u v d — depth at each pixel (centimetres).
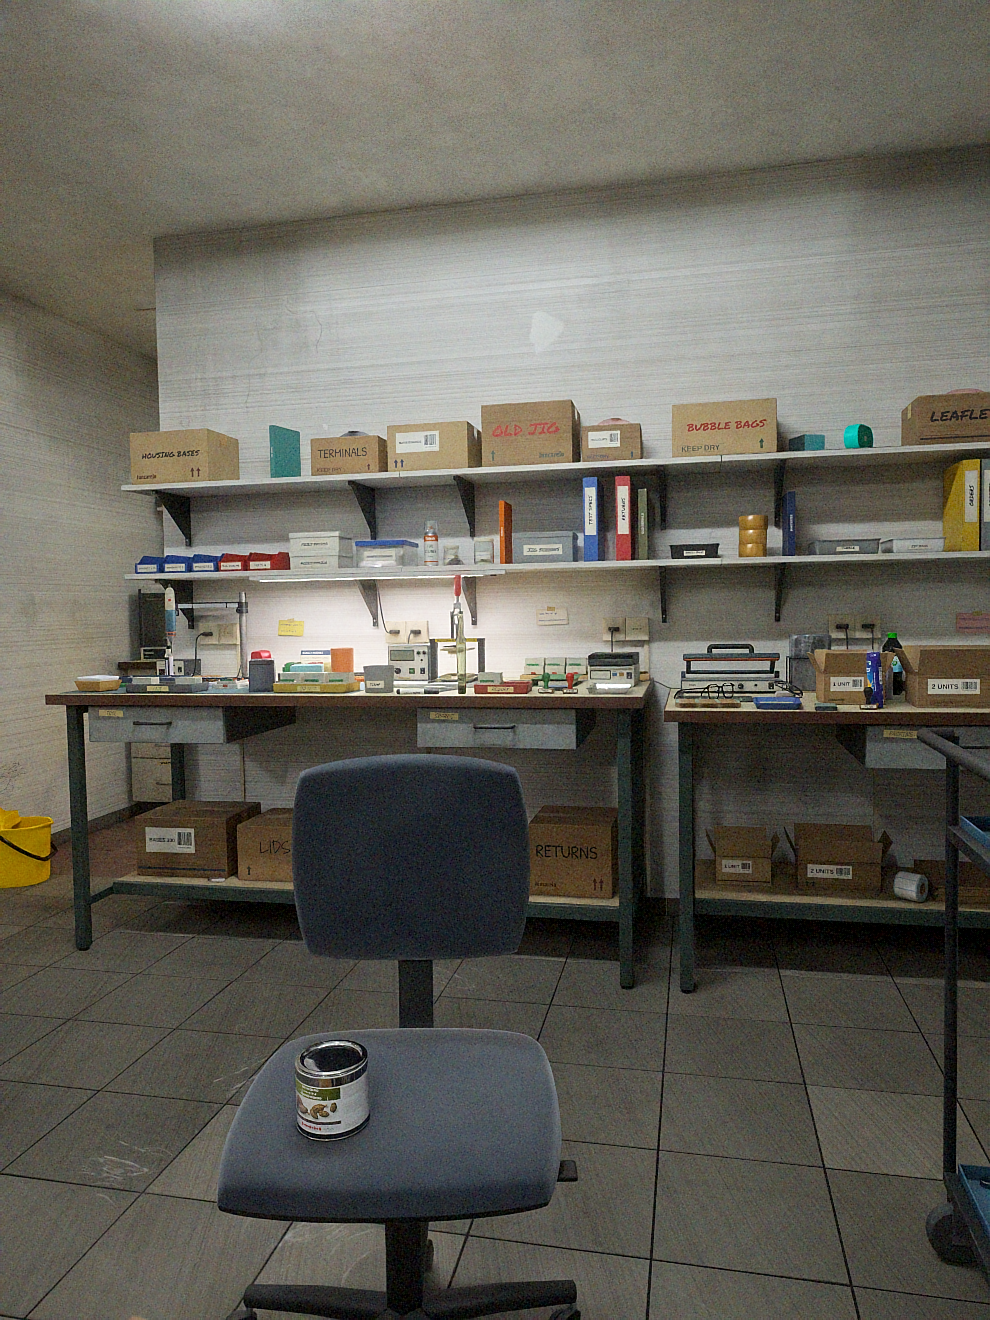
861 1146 197.4
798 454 301.0
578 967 298.0
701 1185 185.1
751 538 311.6
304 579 340.2
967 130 301.5
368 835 156.0
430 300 352.7
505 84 270.4
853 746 280.6
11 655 437.3
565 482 345.5
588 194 338.1
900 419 319.8
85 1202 183.2
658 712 342.7
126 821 519.7
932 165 313.4
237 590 376.1
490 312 348.1
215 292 371.3
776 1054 238.3
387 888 157.7
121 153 307.0
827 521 326.6
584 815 320.2
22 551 444.9
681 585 338.5
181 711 304.2
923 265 315.6
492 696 278.8
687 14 239.8
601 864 304.6
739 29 246.4
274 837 329.2
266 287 366.5
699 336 332.5
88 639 493.0
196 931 338.0
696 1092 220.4
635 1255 165.5
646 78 268.6
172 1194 185.1
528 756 354.1
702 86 273.2
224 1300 156.4
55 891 389.9
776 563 314.0
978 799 320.9
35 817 417.6
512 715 280.6
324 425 364.4
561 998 274.6
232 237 368.5
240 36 245.7
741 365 330.0
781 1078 226.2
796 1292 156.0
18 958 314.3
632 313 337.0
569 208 339.8
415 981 162.5
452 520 355.5
